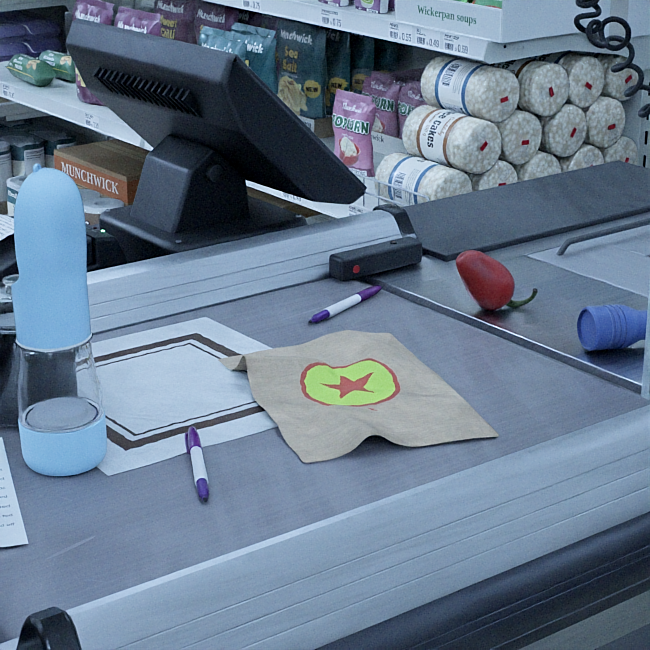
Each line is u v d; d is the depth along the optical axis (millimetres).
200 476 1255
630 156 3158
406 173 2931
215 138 1775
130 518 1209
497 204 2025
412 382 1461
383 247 1775
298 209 4007
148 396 1435
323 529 1077
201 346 1556
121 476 1279
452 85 2929
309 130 1751
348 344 1536
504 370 1499
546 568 1177
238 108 1675
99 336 1584
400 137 3385
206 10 3829
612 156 3124
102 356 1530
